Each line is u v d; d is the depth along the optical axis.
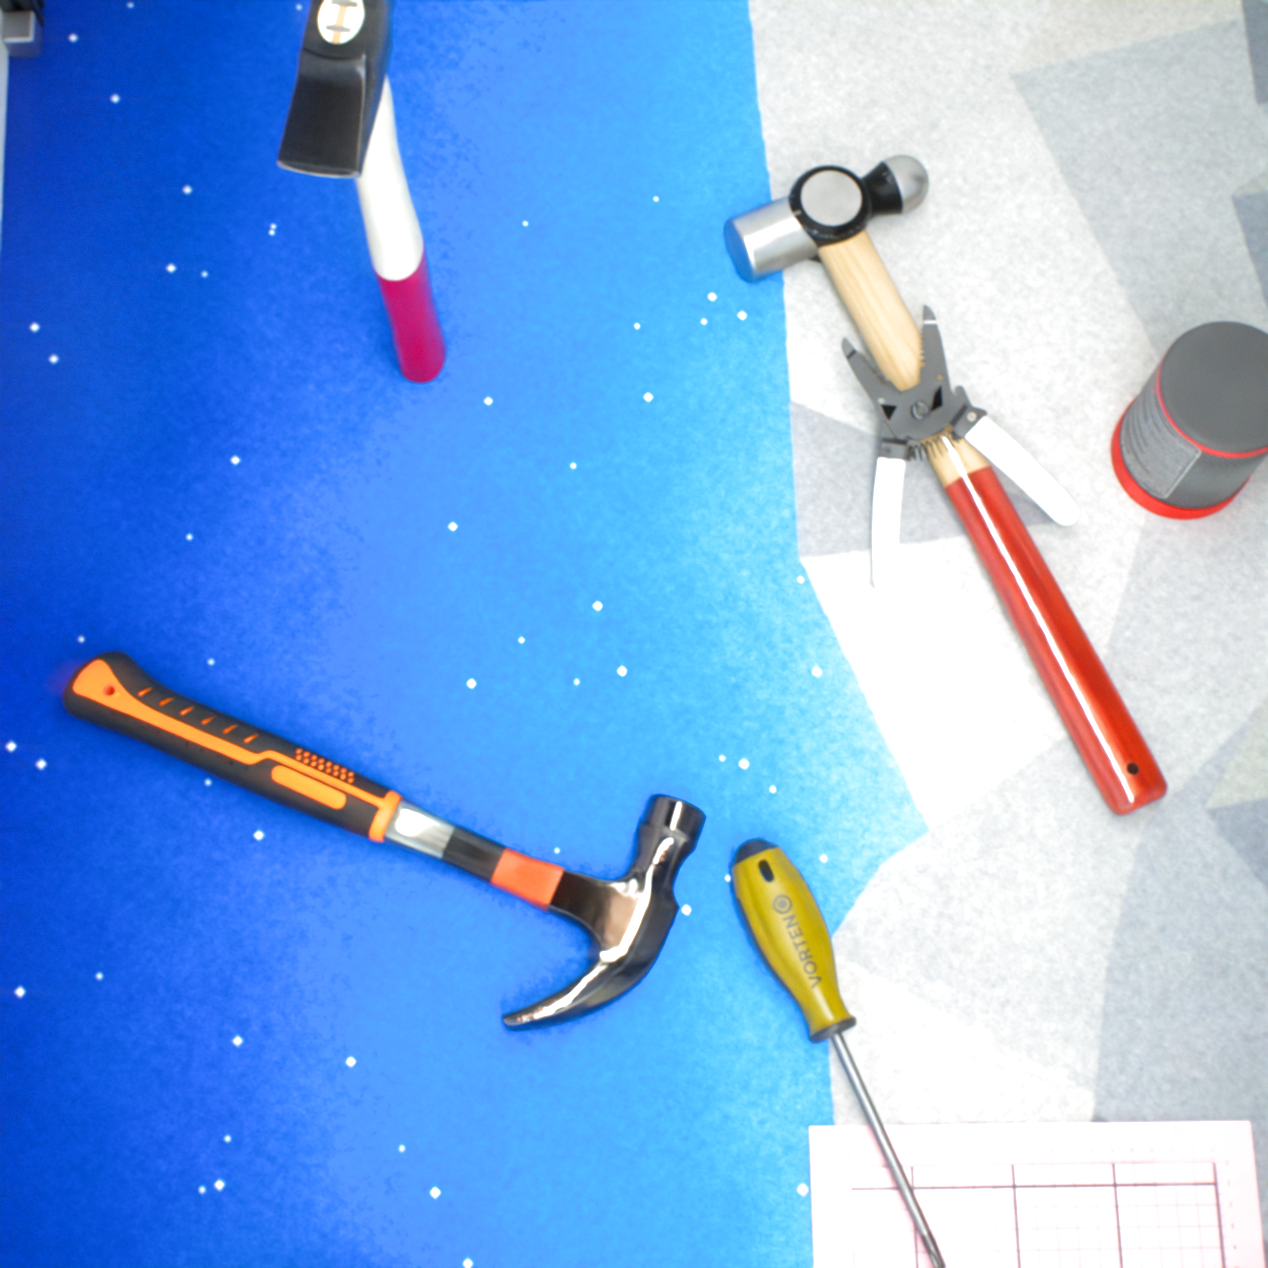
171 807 0.995
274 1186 0.942
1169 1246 0.939
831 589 1.035
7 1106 0.951
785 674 1.021
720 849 0.993
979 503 1.024
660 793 1.001
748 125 1.115
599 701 1.015
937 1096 0.960
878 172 1.072
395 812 0.970
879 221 1.098
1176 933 0.985
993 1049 0.967
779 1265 0.936
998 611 1.033
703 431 1.060
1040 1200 0.944
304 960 0.974
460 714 1.012
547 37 1.130
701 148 1.110
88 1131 0.948
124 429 1.055
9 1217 0.936
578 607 1.030
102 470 1.048
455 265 1.086
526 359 1.071
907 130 1.116
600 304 1.081
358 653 1.021
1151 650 1.028
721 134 1.113
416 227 0.930
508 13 1.134
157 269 1.083
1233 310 1.086
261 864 0.988
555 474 1.051
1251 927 0.986
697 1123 0.954
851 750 1.010
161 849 0.989
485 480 1.050
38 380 1.062
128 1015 0.965
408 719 1.011
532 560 1.037
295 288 1.081
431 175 1.102
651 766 1.005
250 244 1.088
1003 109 1.121
